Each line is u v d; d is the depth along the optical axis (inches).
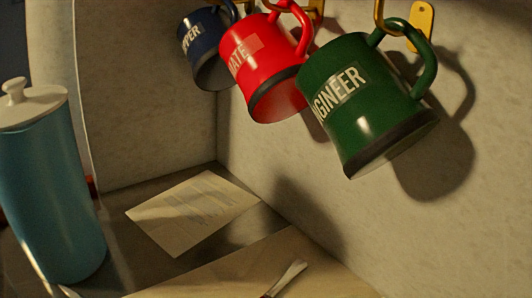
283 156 16.82
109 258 13.89
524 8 5.70
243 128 19.32
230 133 20.77
